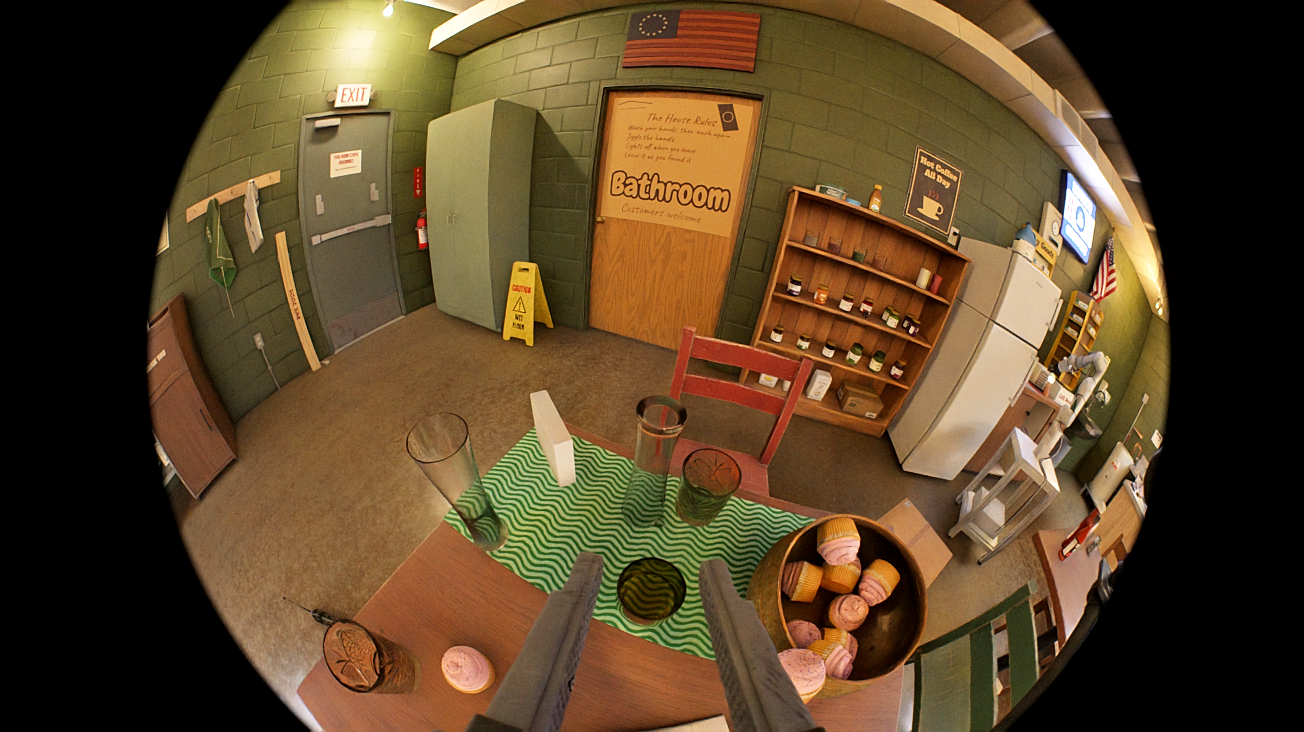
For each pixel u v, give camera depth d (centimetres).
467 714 11.4
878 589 24.5
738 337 209.9
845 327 178.4
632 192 192.1
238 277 54.2
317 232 117.2
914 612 19.1
